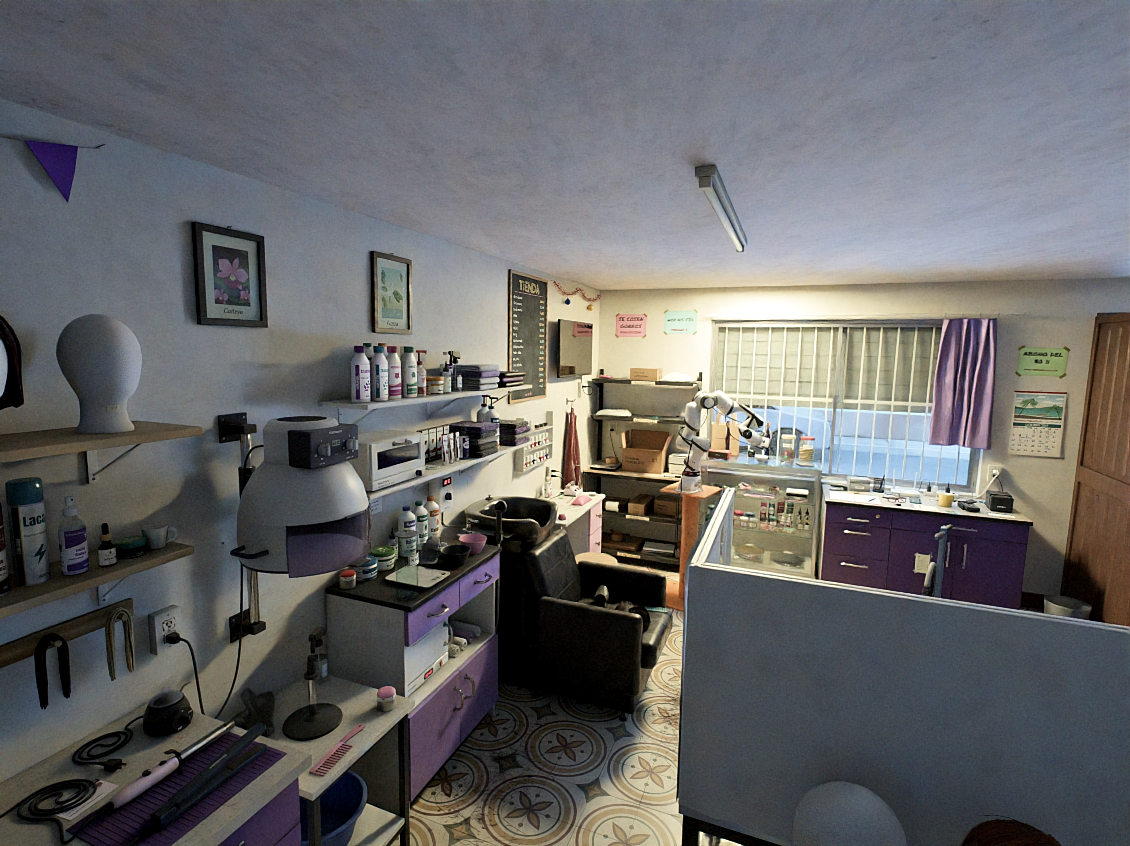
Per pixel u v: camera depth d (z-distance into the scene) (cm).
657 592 318.6
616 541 510.4
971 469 435.3
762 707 128.5
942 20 92.3
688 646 133.9
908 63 106.1
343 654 227.6
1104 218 221.9
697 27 95.5
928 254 308.1
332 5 91.0
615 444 531.9
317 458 164.0
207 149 159.8
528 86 118.0
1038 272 367.3
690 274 404.9
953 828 116.8
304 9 92.2
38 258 136.2
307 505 161.6
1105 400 374.3
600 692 286.1
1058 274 374.8
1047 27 93.8
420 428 281.2
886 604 117.1
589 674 278.5
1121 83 112.5
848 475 468.0
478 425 293.9
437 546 257.1
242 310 186.2
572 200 208.2
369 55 106.5
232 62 110.0
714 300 485.1
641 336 511.9
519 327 373.2
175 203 165.1
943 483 443.2
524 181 185.4
